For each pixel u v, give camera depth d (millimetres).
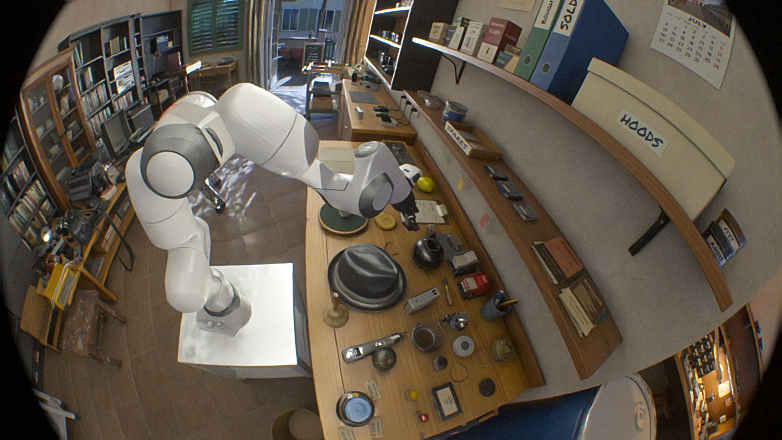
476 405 535
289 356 608
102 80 794
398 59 1071
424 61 1105
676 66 151
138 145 1236
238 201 1805
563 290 394
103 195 814
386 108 1612
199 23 2075
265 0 2323
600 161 420
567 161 519
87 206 705
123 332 742
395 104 1821
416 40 879
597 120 271
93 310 491
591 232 462
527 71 388
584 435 302
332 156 1186
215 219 1615
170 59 1388
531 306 656
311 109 2920
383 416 481
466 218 993
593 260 454
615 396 390
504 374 614
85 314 432
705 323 137
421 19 904
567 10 238
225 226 1600
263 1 2251
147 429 438
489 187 602
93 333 445
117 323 748
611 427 314
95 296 539
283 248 1620
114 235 1016
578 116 292
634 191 339
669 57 158
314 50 4709
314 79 4780
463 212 1017
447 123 801
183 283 330
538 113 590
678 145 140
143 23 1106
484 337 700
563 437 357
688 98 154
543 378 551
